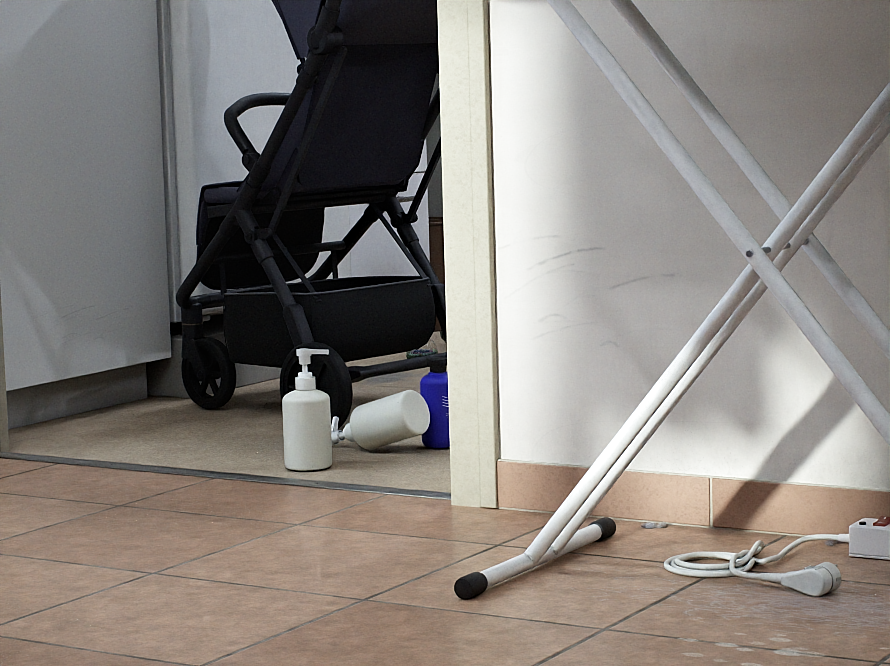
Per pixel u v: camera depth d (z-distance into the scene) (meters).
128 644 2.460
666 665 2.313
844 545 2.856
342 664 2.353
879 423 2.425
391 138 4.059
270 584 2.731
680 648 2.379
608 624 2.490
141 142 4.201
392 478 3.417
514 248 3.101
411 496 3.265
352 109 3.946
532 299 3.096
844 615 2.498
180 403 4.258
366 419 3.619
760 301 2.913
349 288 3.978
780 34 2.851
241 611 2.598
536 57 3.045
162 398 4.331
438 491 3.301
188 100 4.242
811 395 2.891
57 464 3.622
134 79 4.175
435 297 4.175
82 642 2.473
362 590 2.686
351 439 3.676
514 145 3.080
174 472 3.504
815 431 2.894
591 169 3.021
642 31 2.705
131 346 4.200
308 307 3.918
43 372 3.985
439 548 2.909
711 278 2.946
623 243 3.009
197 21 4.239
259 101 4.127
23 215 3.921
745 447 2.950
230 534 3.034
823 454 2.892
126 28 4.148
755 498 2.942
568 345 3.074
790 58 2.848
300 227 4.281
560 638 2.435
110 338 4.145
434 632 2.477
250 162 3.923
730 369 2.948
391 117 4.034
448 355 3.169
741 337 2.934
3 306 3.886
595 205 3.025
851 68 2.806
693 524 2.996
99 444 3.808
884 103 2.434
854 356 2.852
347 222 4.723
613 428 3.053
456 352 3.161
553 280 3.074
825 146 2.838
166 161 4.287
